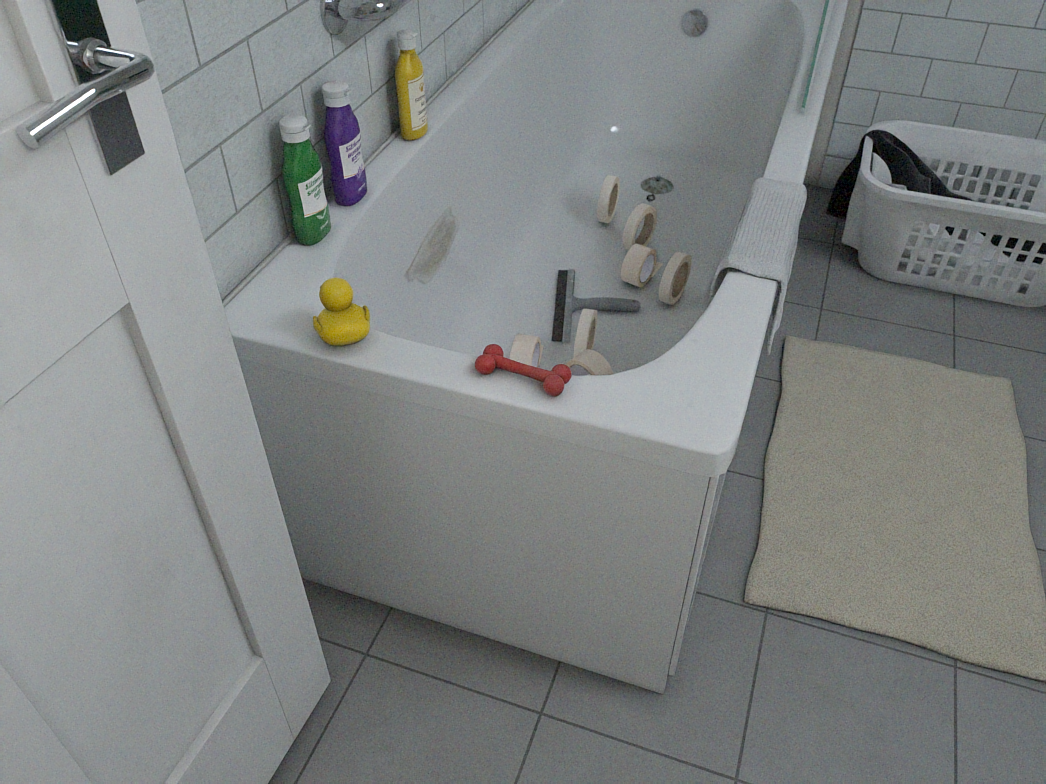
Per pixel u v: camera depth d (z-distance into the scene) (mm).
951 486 1682
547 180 2213
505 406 1066
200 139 1088
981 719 1342
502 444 1119
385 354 1128
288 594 1173
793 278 2200
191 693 1037
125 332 785
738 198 2219
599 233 2123
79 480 778
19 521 725
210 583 1016
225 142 1135
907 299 2135
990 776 1278
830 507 1644
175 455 896
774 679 1391
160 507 894
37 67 623
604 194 2078
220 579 1033
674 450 1016
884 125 2232
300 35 1238
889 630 1445
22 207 636
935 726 1334
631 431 1025
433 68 1673
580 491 1126
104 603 851
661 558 1157
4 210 623
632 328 1851
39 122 564
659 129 2398
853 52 2270
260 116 1193
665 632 1262
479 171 1832
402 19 1511
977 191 2264
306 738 1320
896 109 2324
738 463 1735
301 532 1432
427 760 1295
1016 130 2257
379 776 1278
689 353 1130
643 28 2307
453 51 1742
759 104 2263
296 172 1230
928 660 1416
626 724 1336
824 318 2079
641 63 2354
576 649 1374
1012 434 1779
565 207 2204
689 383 1087
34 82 634
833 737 1321
